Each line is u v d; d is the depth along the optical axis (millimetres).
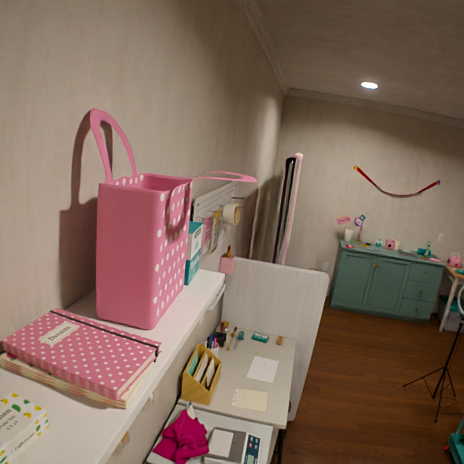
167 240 664
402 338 3944
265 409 1594
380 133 4383
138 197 590
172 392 1543
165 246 657
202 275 936
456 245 4486
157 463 1220
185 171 1266
